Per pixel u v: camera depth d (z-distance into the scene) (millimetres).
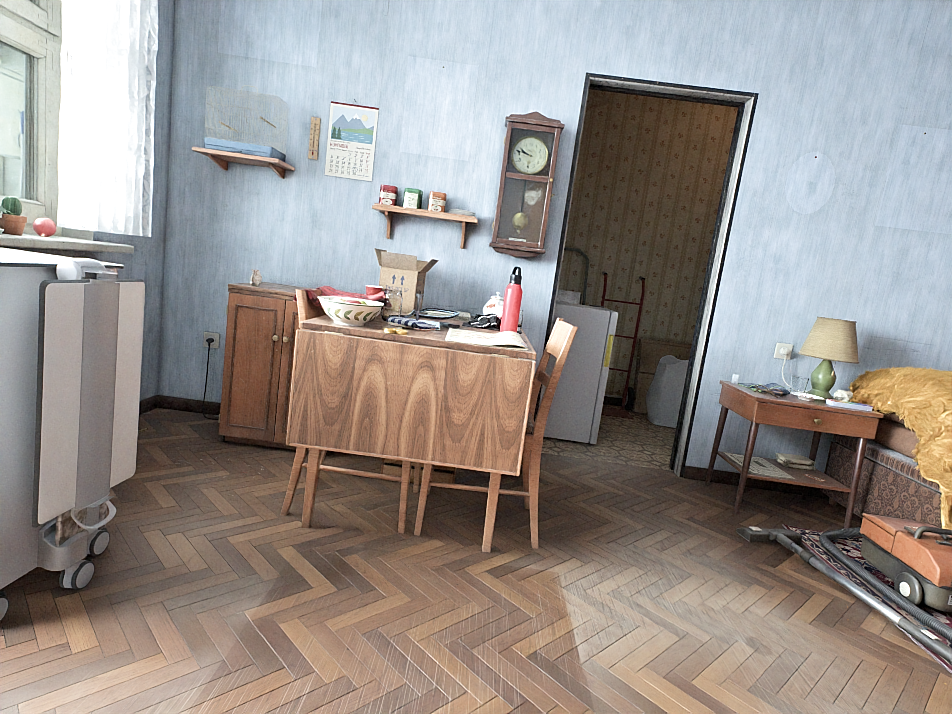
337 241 3066
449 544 2070
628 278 4766
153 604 1543
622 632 1689
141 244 2884
